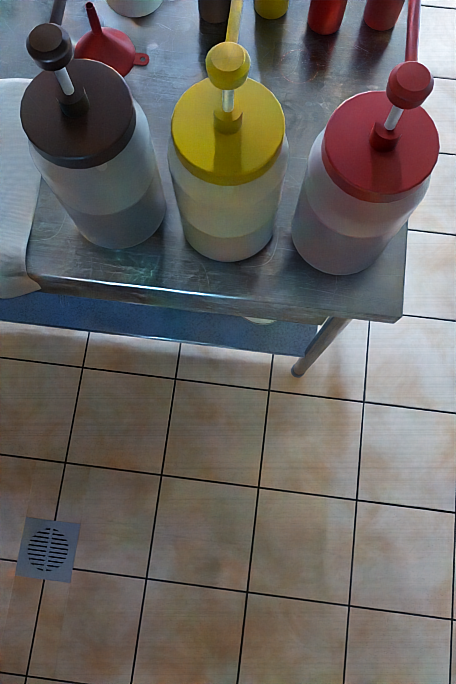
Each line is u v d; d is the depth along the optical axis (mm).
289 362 1712
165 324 1435
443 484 1633
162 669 1530
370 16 887
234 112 570
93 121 596
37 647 1542
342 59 894
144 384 1699
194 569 1585
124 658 1536
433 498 1625
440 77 1929
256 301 812
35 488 1634
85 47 862
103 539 1603
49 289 1002
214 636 1547
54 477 1641
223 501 1625
